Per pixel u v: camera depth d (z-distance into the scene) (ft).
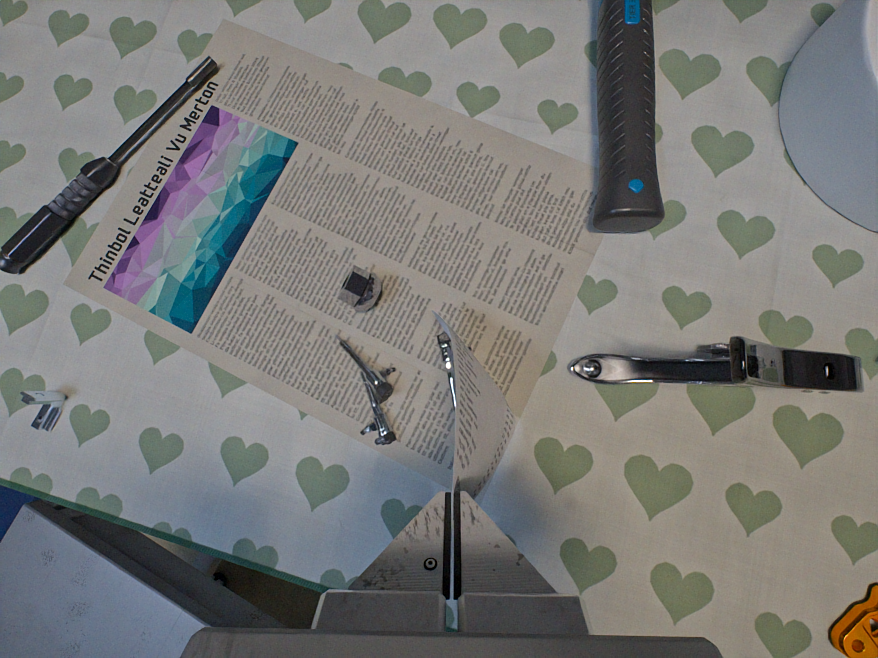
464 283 0.764
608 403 0.715
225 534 0.728
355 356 0.733
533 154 0.792
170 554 1.364
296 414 0.751
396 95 0.831
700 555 0.670
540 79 0.815
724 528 0.673
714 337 0.719
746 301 0.724
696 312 0.727
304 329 0.772
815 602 0.649
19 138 0.881
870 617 0.625
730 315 0.722
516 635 0.226
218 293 0.795
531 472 0.707
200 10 0.896
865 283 0.714
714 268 0.736
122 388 0.782
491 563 0.330
